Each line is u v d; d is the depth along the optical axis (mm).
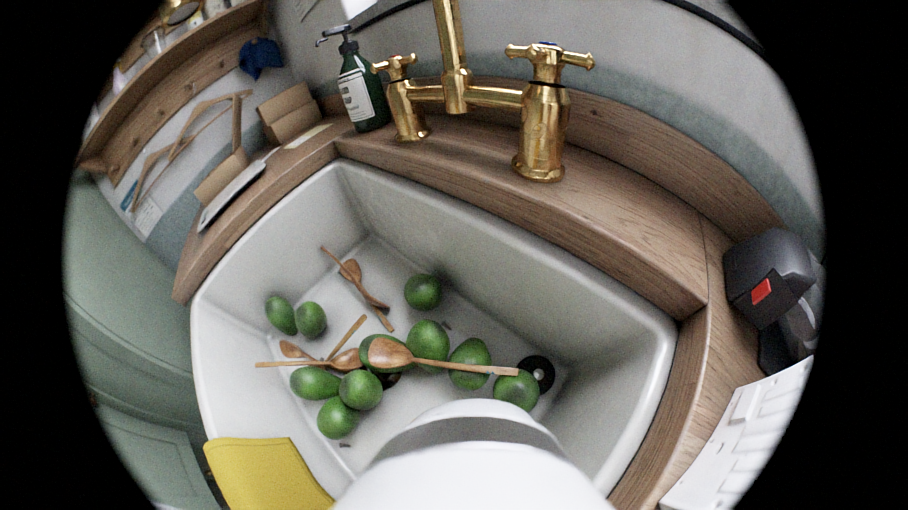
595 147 186
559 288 181
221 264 253
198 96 262
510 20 136
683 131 99
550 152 148
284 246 352
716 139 68
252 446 117
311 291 447
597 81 138
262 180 314
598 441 99
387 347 288
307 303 337
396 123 238
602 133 168
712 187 93
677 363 84
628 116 132
